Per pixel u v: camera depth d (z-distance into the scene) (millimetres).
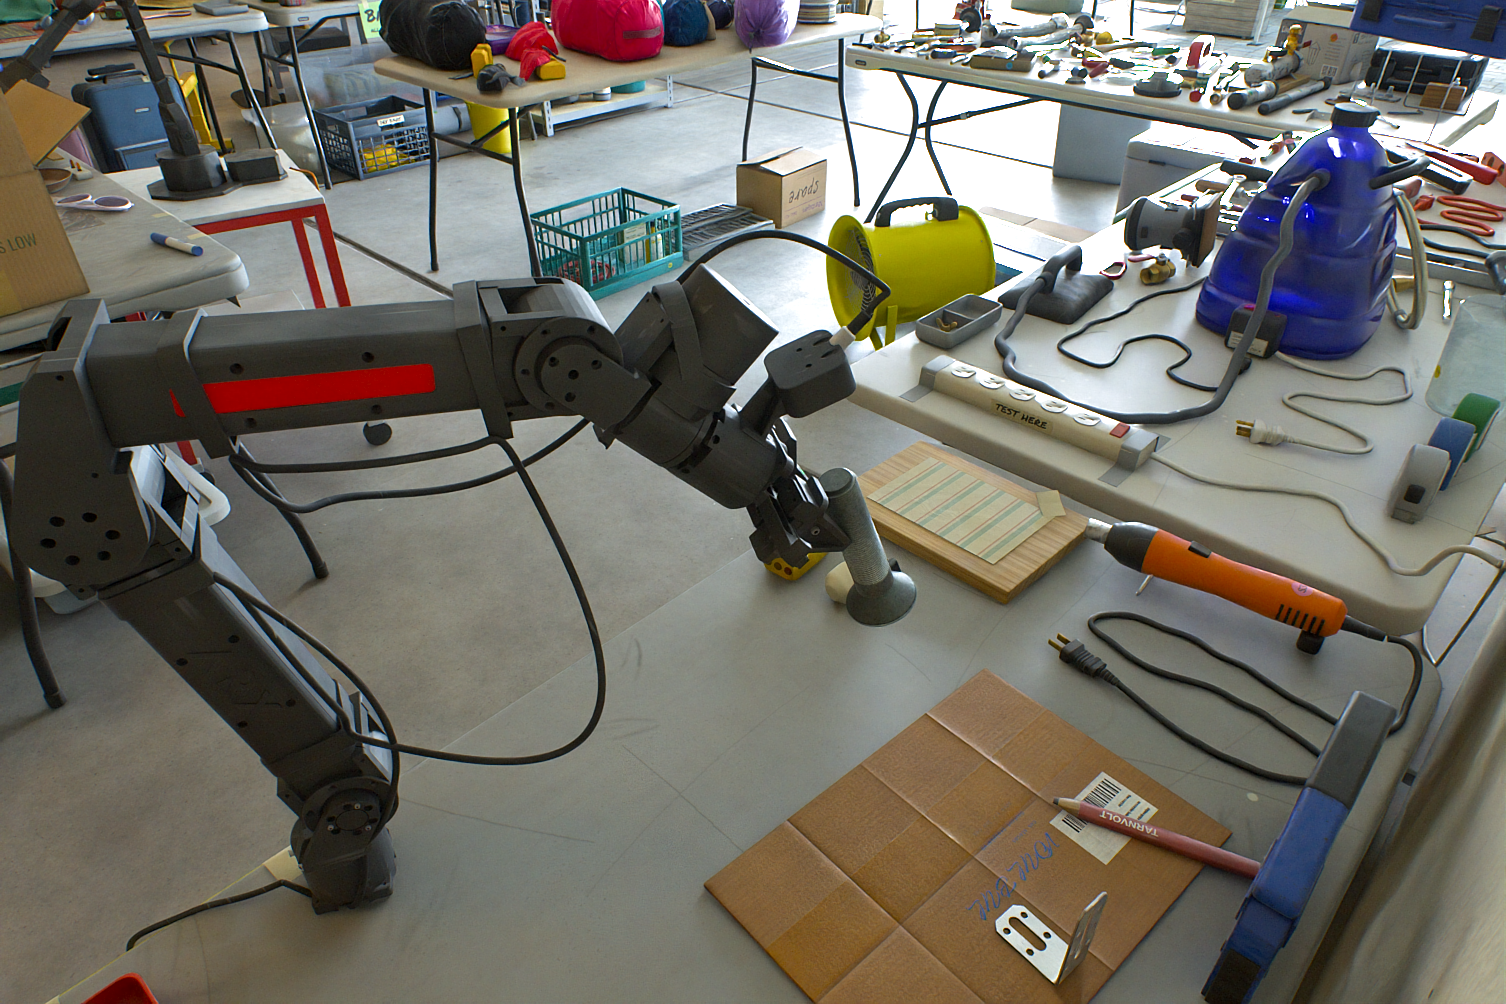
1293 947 680
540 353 523
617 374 535
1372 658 914
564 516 2353
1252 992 620
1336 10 2859
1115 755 814
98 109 3711
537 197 4321
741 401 2817
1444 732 1607
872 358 1419
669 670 900
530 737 835
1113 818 753
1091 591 993
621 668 902
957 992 650
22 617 1750
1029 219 4013
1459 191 2020
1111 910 699
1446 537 1067
